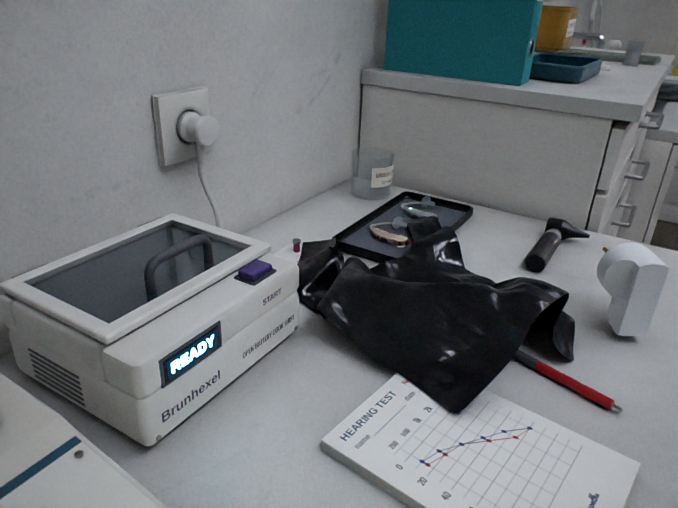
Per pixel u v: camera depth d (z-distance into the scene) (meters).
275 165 0.858
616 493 0.413
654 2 2.628
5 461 0.325
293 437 0.465
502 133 0.911
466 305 0.526
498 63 0.902
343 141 1.017
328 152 0.982
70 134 0.551
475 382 0.493
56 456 0.335
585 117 0.836
